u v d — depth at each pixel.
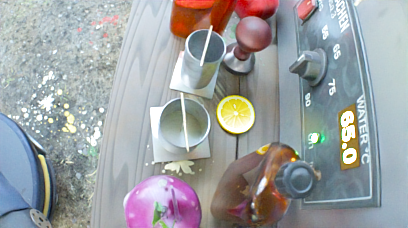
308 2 0.369
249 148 0.445
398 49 0.208
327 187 0.284
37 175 0.766
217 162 0.428
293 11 0.435
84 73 1.168
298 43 0.405
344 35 0.289
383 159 0.213
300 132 0.375
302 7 0.382
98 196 0.377
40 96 1.094
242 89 0.477
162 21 0.491
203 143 0.429
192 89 0.455
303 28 0.393
